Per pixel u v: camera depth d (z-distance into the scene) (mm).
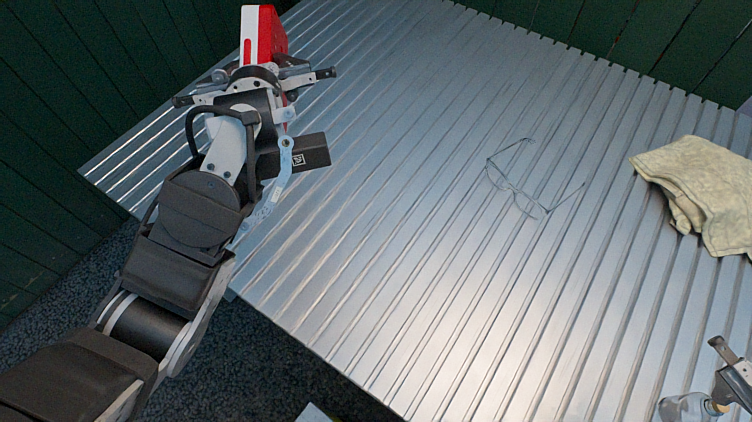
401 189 724
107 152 768
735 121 817
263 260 651
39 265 1359
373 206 703
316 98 841
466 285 628
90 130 1289
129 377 283
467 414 545
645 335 598
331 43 935
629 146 774
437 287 626
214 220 318
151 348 341
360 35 950
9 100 1059
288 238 672
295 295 632
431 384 554
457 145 777
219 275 351
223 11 1498
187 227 318
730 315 609
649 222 686
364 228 681
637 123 820
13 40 1003
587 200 709
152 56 1346
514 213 695
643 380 554
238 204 322
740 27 963
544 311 606
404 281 632
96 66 1208
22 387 228
